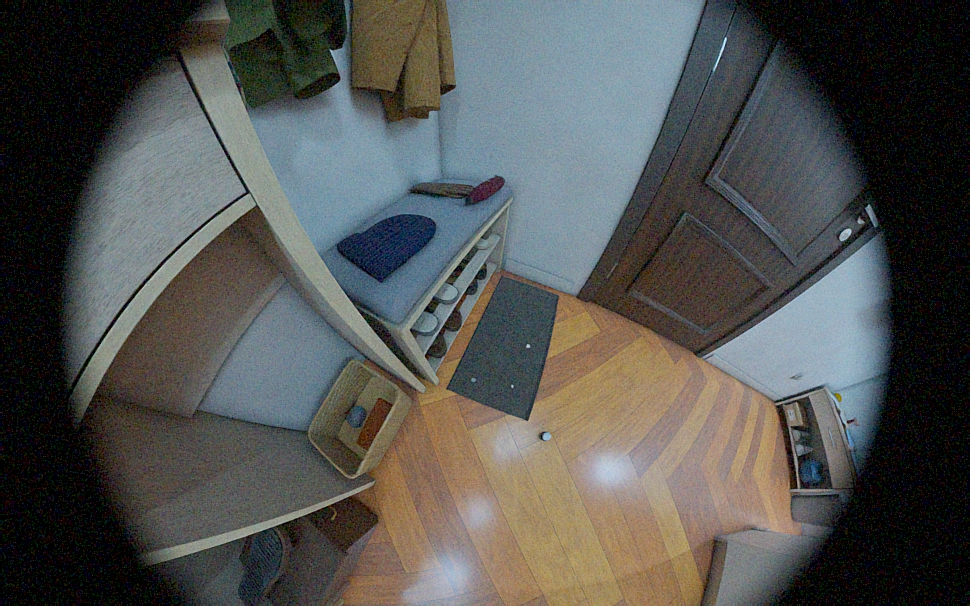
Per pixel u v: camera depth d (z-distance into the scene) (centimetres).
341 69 13.7
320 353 46.5
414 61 17.3
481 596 20.8
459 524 37.8
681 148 22.5
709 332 54.6
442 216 44.3
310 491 21.1
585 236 64.7
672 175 29.9
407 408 57.5
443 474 47.9
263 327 26.9
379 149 36.8
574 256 74.3
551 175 52.3
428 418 58.6
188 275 8.6
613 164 38.8
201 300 11.4
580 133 36.3
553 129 38.9
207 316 12.8
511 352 72.9
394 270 32.6
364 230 41.9
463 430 56.8
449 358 71.6
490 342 75.2
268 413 29.3
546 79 26.3
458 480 46.9
